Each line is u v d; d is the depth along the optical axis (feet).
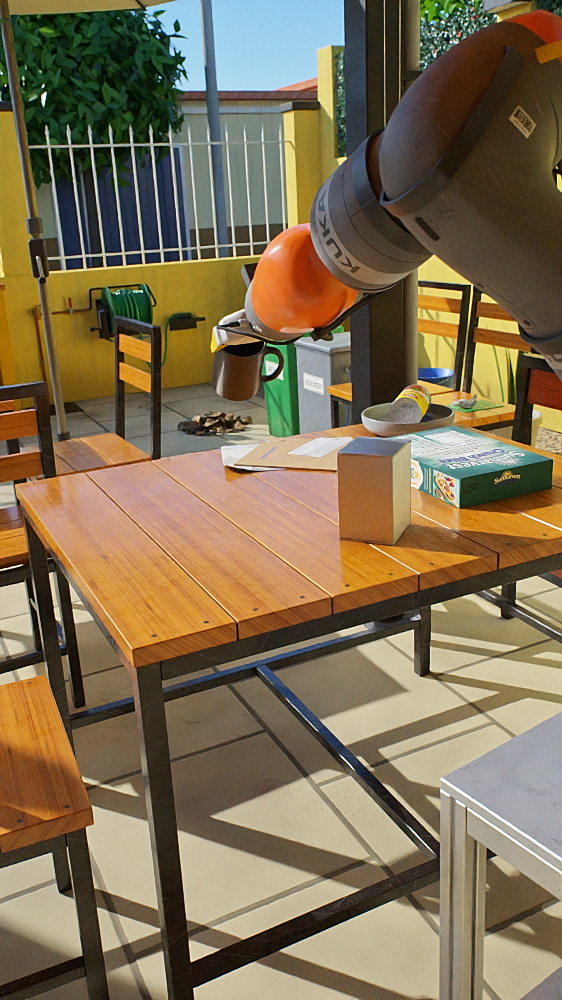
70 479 5.850
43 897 5.517
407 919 5.202
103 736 7.138
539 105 2.297
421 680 7.701
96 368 19.615
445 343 17.532
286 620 3.863
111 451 9.833
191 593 4.044
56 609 9.446
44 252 11.486
